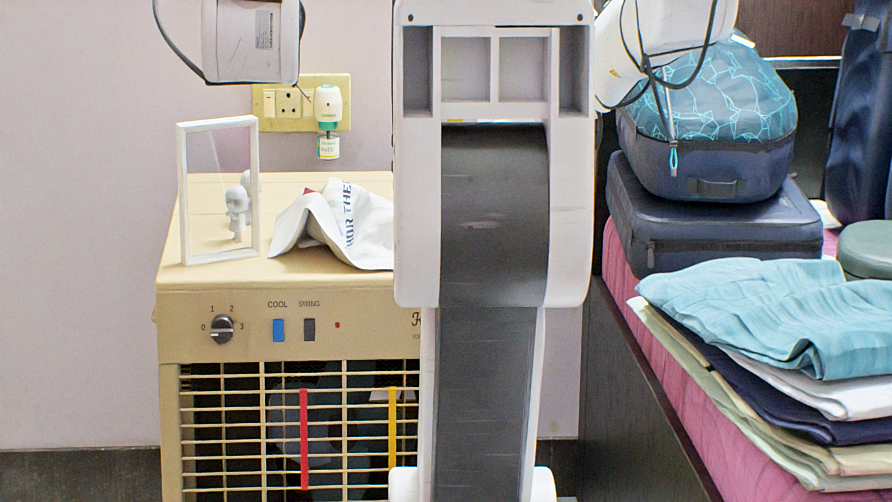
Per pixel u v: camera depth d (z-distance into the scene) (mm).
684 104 2288
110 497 2868
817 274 2028
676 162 2237
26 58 2668
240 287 2115
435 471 1696
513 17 1469
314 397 2290
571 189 1469
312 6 2671
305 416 2163
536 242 1475
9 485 2851
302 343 2140
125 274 2774
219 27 1414
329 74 2671
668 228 2272
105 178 2728
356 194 2252
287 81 1445
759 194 2281
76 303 2783
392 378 2681
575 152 1466
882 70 2412
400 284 1497
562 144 1466
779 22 2638
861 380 1755
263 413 2165
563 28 1573
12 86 2679
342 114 2688
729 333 1877
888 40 2403
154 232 2757
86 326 2795
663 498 2189
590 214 1472
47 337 2796
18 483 2851
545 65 1503
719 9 1616
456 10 1468
